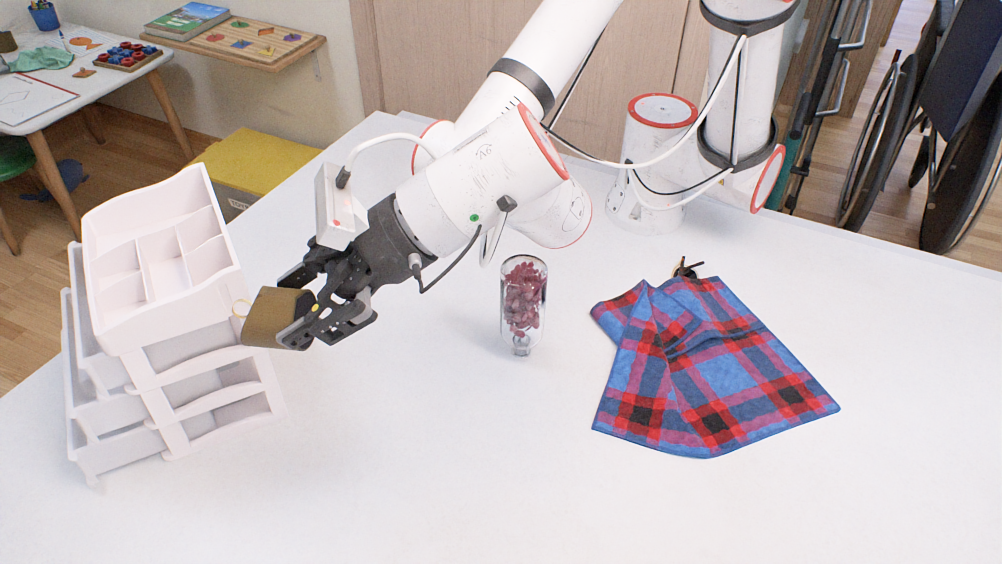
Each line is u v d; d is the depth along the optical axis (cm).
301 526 83.3
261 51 197.7
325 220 57.6
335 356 103.3
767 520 84.4
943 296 114.2
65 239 233.5
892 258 121.2
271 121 242.5
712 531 83.3
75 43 235.6
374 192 134.5
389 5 192.6
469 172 59.2
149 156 271.8
